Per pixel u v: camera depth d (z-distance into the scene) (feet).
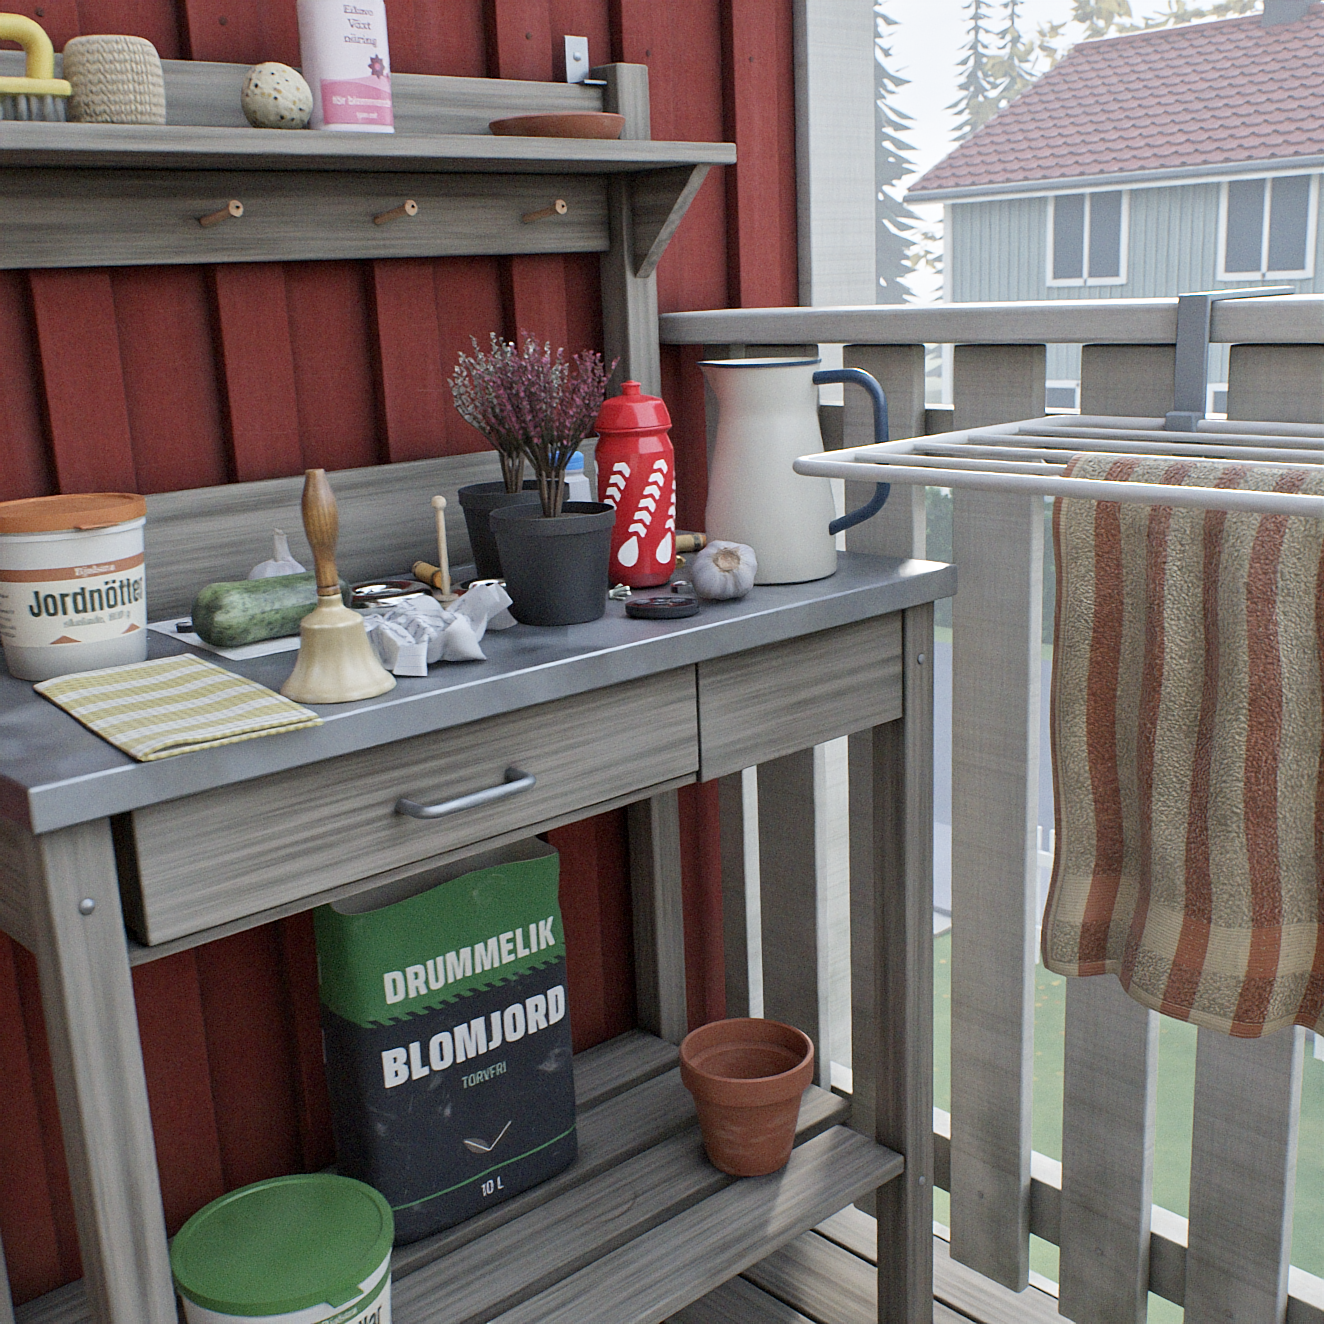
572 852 6.036
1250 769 3.239
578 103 5.403
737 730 4.501
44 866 3.185
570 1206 5.173
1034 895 5.235
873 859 5.232
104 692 3.734
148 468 4.739
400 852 3.771
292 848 3.568
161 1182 5.070
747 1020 5.534
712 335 5.674
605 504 4.451
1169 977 3.477
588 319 5.771
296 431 4.969
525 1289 4.784
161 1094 5.020
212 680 3.763
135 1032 3.372
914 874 5.156
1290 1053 4.583
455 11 5.196
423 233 5.074
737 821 6.308
